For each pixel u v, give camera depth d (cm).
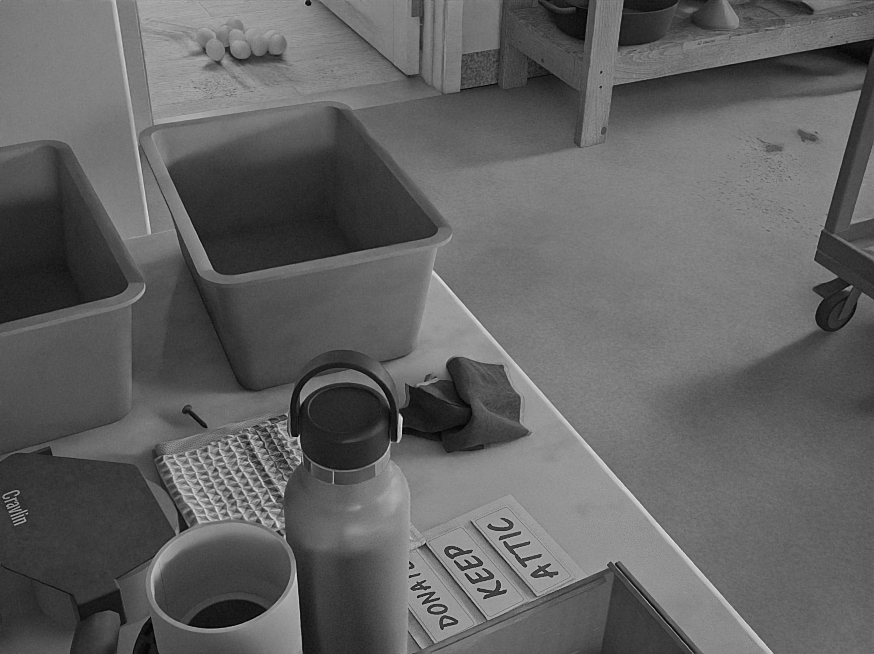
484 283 250.3
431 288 113.0
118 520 76.7
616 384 220.1
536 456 91.8
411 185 102.1
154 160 105.0
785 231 273.9
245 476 86.4
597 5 286.6
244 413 95.5
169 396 97.2
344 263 90.5
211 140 113.6
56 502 77.9
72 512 77.1
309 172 119.7
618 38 295.7
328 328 96.1
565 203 283.3
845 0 340.2
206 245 118.3
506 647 54.9
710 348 231.3
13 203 108.3
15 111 204.7
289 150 117.6
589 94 301.7
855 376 224.4
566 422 96.0
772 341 234.0
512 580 80.2
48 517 76.7
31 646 74.4
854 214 282.3
